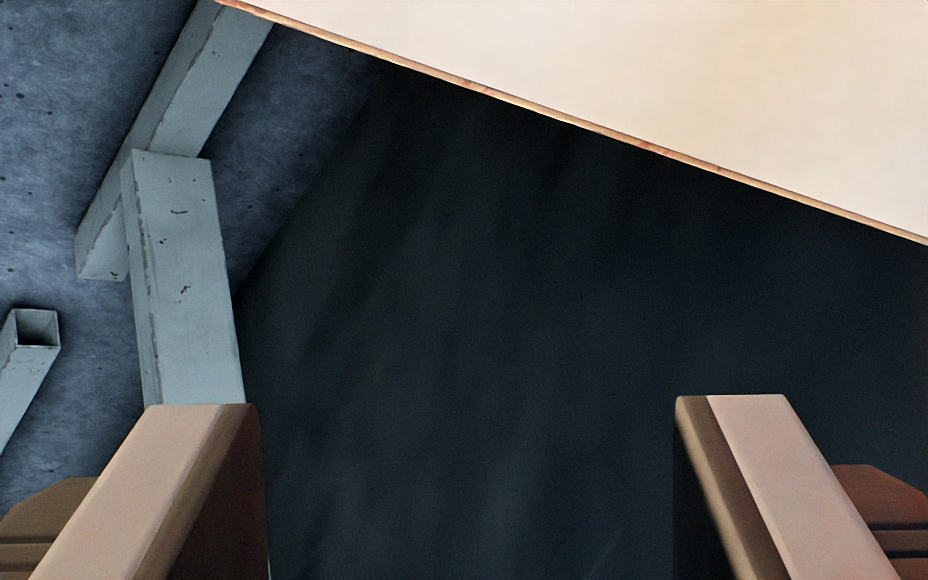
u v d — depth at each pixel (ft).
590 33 0.808
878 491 0.322
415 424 3.617
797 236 2.462
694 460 0.322
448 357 3.548
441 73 0.830
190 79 4.235
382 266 4.081
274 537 4.279
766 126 0.866
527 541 2.990
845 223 2.361
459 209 3.717
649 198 2.914
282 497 4.306
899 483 0.326
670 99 0.847
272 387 4.642
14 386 5.381
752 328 2.506
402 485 3.592
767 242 2.532
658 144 0.875
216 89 4.289
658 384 2.715
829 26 0.808
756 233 2.567
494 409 3.267
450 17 0.796
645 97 0.846
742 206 2.625
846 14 0.802
